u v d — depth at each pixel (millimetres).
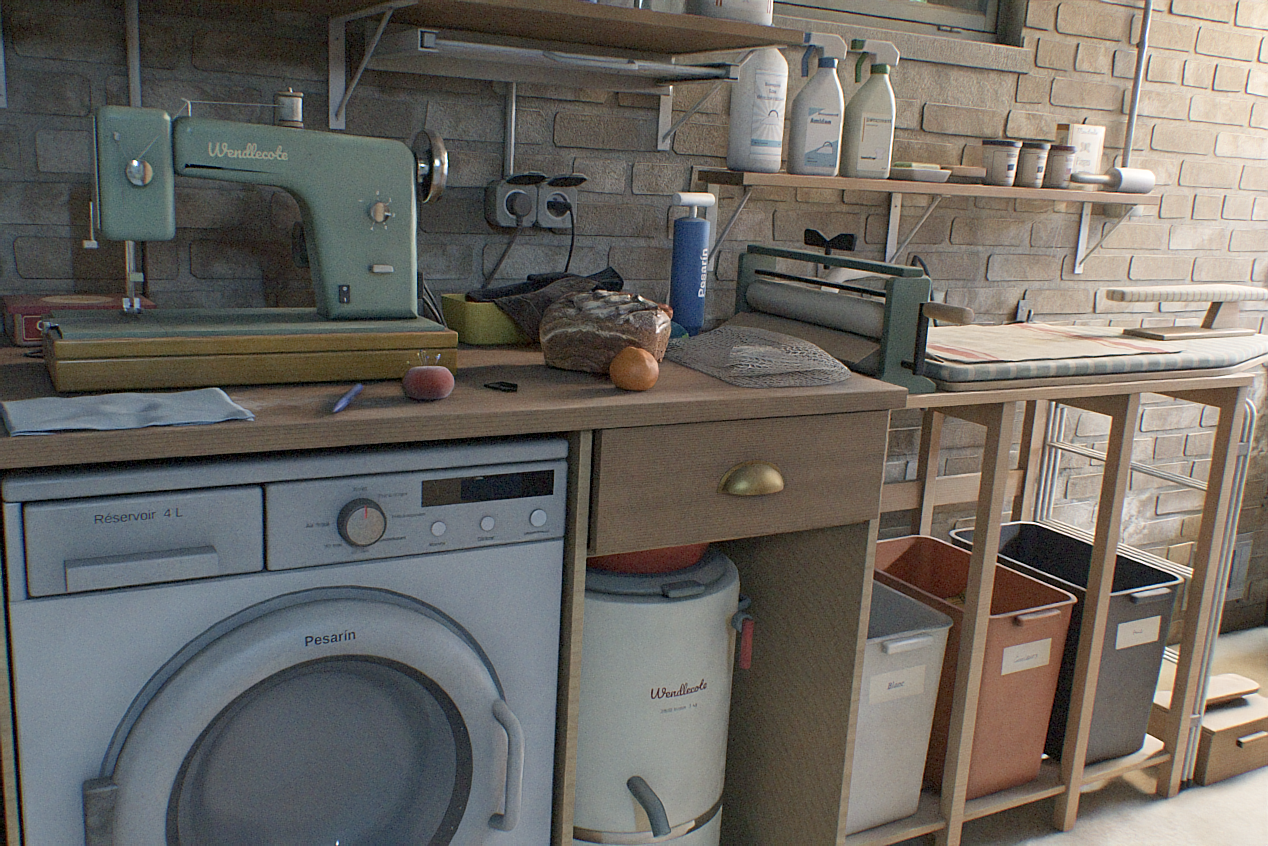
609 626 1666
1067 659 2241
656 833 1652
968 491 2565
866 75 2266
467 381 1471
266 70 1734
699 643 1709
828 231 2299
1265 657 3124
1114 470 2068
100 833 1215
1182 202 2790
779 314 1996
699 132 2112
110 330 1291
